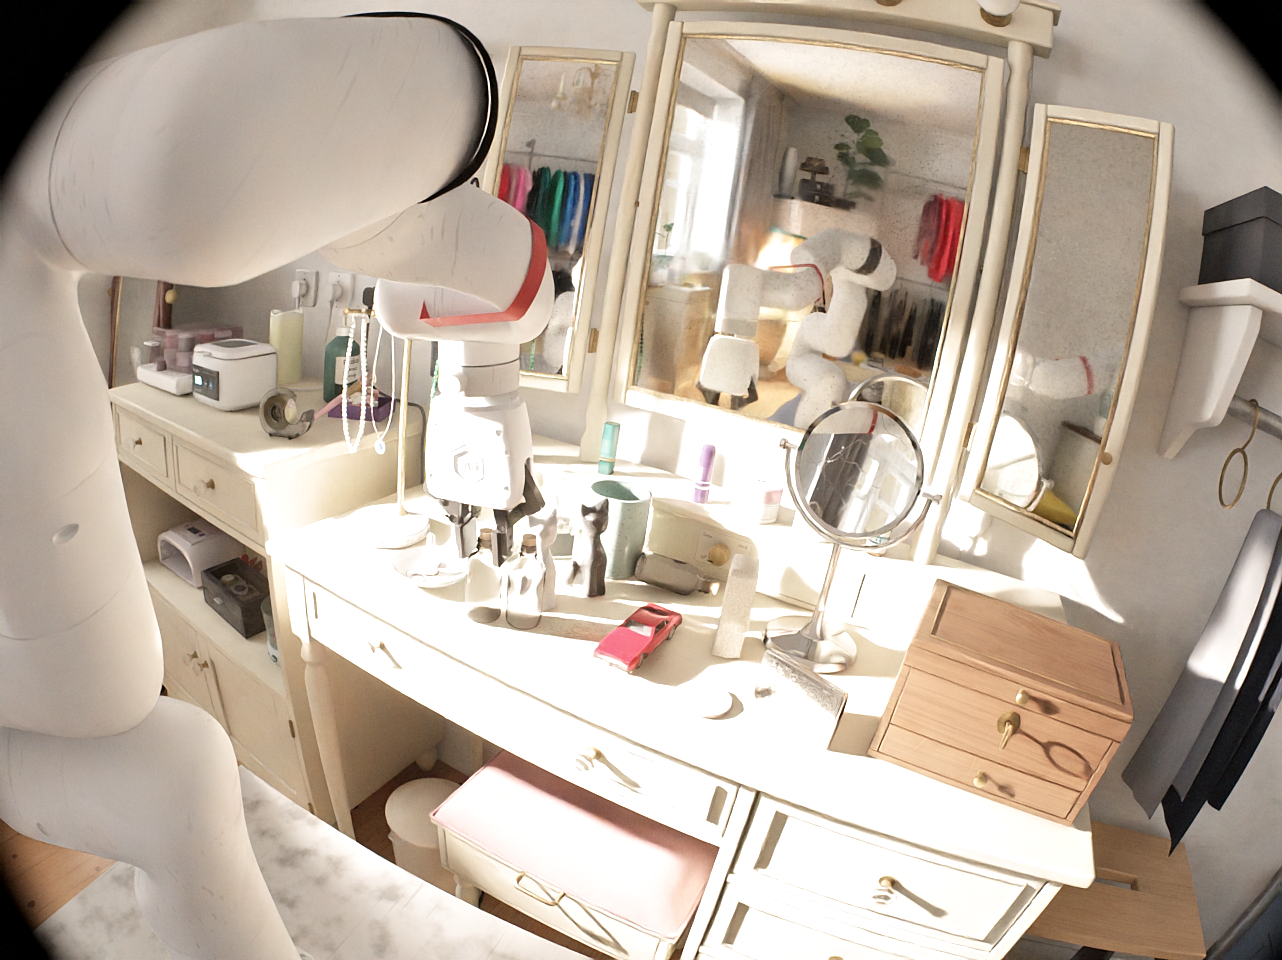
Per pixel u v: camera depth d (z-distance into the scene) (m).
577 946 1.077
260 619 1.106
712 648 0.715
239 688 1.069
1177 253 0.632
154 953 0.346
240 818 0.281
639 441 1.044
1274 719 0.705
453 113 0.217
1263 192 0.400
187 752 0.244
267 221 0.147
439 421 0.602
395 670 0.742
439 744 1.462
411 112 0.189
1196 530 0.721
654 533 0.911
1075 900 0.696
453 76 0.206
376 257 0.338
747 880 0.615
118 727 0.198
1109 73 0.586
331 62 0.141
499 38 0.923
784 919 0.613
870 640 0.798
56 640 0.160
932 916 0.539
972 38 0.610
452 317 0.446
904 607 0.795
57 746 0.207
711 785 0.591
